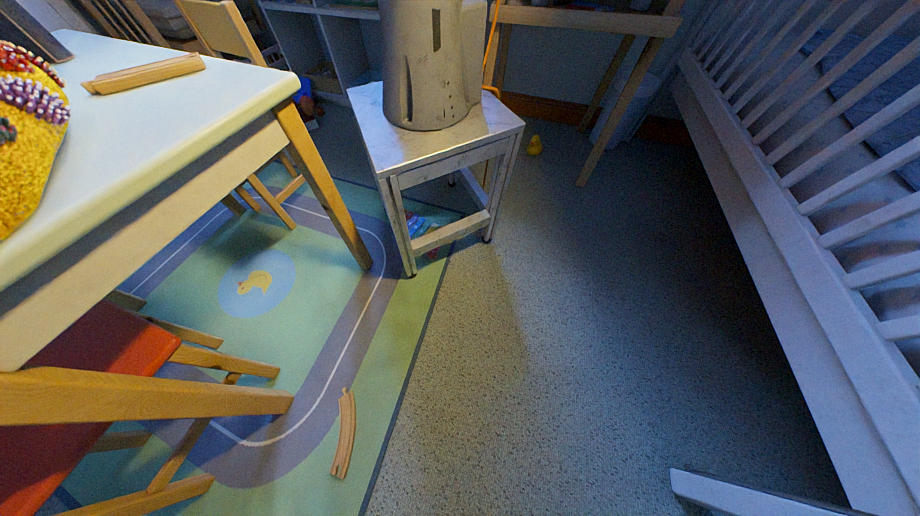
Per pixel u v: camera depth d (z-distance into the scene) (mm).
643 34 589
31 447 281
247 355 607
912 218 306
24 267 175
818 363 339
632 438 502
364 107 513
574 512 442
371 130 460
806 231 369
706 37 794
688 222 829
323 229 841
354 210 891
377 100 530
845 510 270
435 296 688
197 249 802
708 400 536
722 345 601
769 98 487
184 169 266
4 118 175
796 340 368
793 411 521
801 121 453
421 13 340
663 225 824
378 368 584
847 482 288
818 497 445
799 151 435
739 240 494
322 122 1269
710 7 740
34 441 284
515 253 773
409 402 547
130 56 386
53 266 200
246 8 1254
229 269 755
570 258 757
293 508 449
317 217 874
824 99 472
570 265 743
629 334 622
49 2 860
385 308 671
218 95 298
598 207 879
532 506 448
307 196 939
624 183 949
